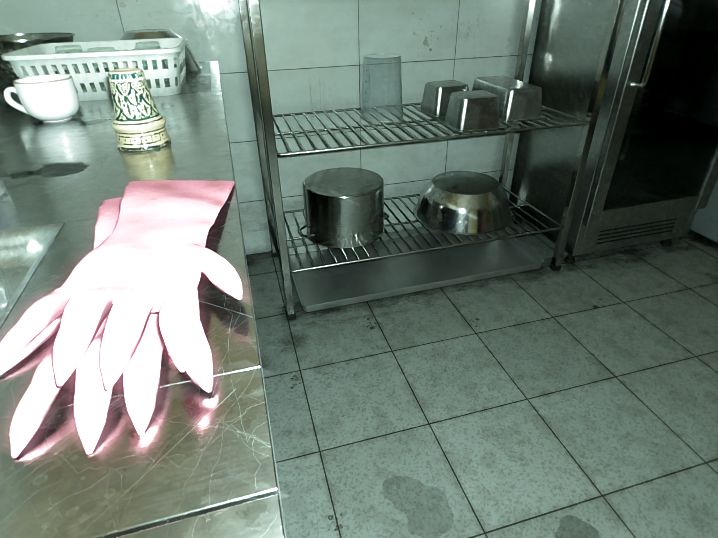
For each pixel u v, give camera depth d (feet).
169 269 1.136
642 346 4.831
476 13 5.819
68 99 2.786
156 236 1.293
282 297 5.718
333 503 3.427
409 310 5.441
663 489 3.472
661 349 4.787
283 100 5.709
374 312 5.421
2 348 0.844
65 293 0.971
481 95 4.835
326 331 5.138
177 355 0.855
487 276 5.965
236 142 5.808
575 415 4.080
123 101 2.189
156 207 1.515
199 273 1.152
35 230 1.557
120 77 2.142
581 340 4.930
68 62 3.190
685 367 4.559
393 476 3.603
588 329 5.084
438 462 3.704
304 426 4.033
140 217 1.443
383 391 4.363
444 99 5.363
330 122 6.006
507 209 5.876
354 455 3.774
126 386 0.865
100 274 1.102
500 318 5.279
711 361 4.623
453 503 3.407
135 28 4.924
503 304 5.508
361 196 5.145
